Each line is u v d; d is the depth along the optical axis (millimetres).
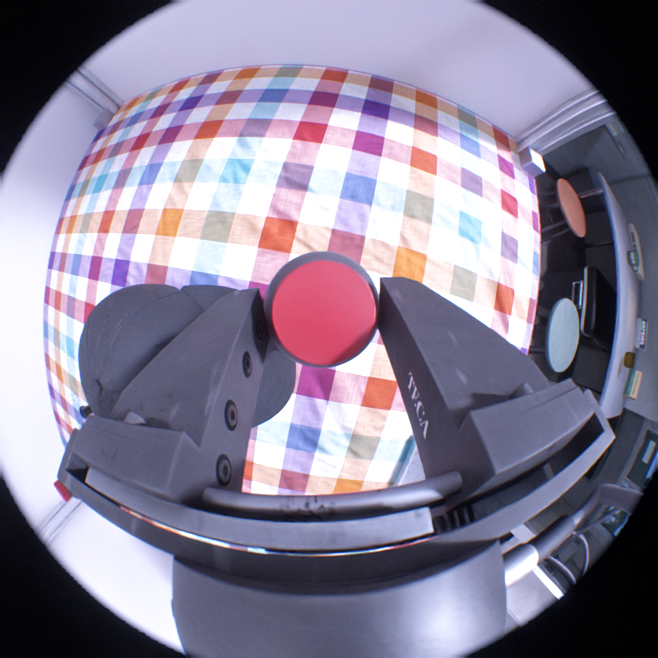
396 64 187
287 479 276
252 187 241
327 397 266
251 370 79
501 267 260
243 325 76
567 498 1267
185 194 238
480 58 101
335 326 78
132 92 176
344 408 268
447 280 259
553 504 1390
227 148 234
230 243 247
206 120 226
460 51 106
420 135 240
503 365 51
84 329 145
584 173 610
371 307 78
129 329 148
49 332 240
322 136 237
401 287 89
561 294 848
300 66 219
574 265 1114
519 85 108
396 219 251
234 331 72
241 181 240
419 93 230
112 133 208
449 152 243
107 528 234
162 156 228
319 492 280
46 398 237
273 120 232
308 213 247
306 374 263
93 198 224
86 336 139
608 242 674
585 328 650
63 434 261
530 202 252
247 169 239
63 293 237
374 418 271
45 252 208
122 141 215
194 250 246
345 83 227
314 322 78
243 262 250
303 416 268
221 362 60
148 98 204
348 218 249
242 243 248
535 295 266
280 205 245
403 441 276
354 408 269
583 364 991
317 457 274
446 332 65
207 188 239
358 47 164
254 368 83
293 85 225
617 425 853
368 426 272
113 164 220
